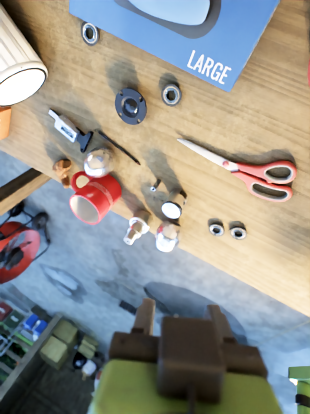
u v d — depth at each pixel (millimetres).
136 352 138
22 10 402
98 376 5324
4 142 650
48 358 4487
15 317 5944
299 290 501
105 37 369
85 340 4829
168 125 411
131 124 416
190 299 2357
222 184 433
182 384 109
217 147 396
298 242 434
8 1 404
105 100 435
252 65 309
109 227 2227
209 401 109
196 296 2279
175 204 445
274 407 110
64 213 2433
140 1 256
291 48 283
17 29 386
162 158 456
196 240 547
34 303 5281
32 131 573
